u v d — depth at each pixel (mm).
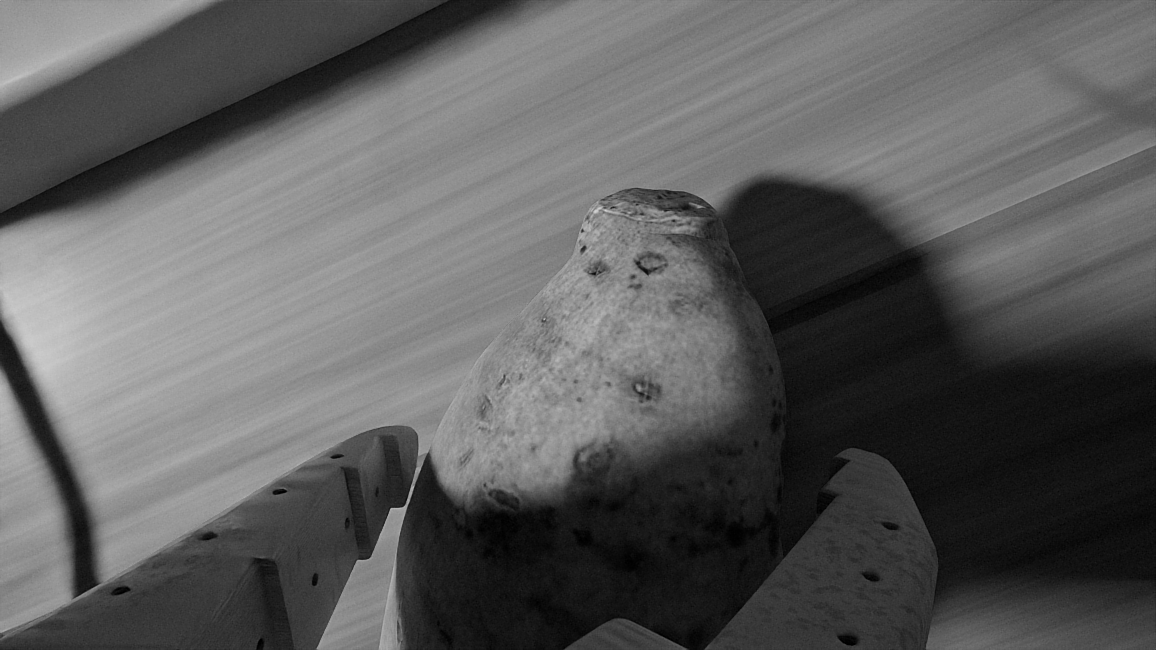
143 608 69
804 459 126
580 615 81
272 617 79
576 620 81
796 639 63
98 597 71
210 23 96
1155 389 120
